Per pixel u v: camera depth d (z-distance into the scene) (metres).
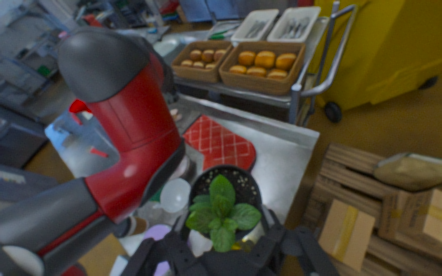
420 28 0.732
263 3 2.226
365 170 1.019
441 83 1.242
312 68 1.371
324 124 1.407
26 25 4.357
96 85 0.151
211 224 0.146
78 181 0.160
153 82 0.193
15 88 4.194
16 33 4.254
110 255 1.441
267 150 0.545
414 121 1.179
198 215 0.156
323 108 1.485
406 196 0.766
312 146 0.482
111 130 0.175
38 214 0.127
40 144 2.818
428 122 1.144
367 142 1.221
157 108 0.190
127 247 0.533
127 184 0.169
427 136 1.104
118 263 0.665
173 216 0.536
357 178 1.012
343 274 0.818
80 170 0.826
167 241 0.126
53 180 1.981
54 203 0.136
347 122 1.348
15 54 4.369
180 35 1.263
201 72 0.726
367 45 0.810
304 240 0.113
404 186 0.860
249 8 2.387
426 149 1.069
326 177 1.091
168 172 0.201
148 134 0.181
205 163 0.549
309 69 1.397
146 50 0.205
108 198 0.157
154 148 0.186
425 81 1.187
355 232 0.739
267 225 0.137
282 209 0.444
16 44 4.322
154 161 0.186
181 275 0.092
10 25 4.115
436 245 0.592
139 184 0.175
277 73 0.585
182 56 0.868
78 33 0.144
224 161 0.528
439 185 0.789
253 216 0.157
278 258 0.111
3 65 4.249
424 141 1.096
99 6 4.348
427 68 0.997
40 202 0.135
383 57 0.845
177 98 0.421
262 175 0.509
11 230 0.115
